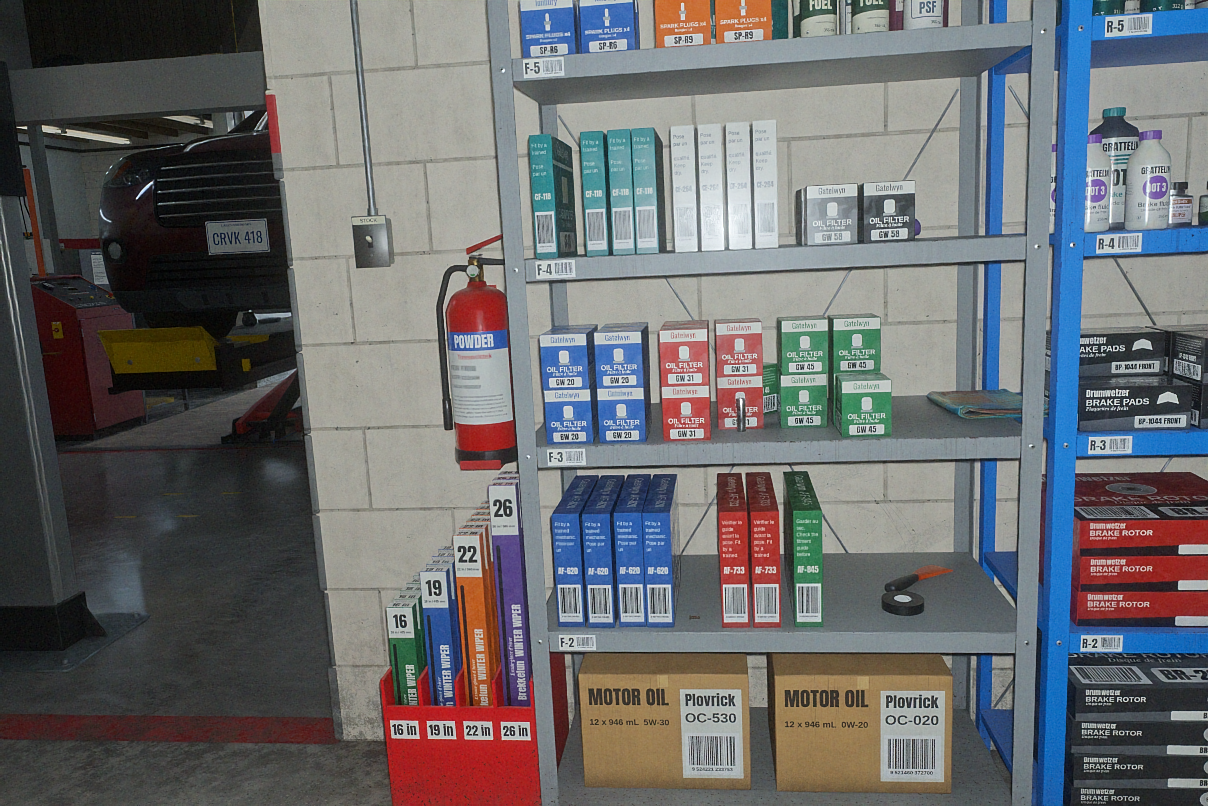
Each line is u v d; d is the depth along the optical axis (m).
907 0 1.569
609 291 2.090
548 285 2.102
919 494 2.092
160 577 3.657
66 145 11.747
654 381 2.114
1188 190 1.921
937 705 1.790
